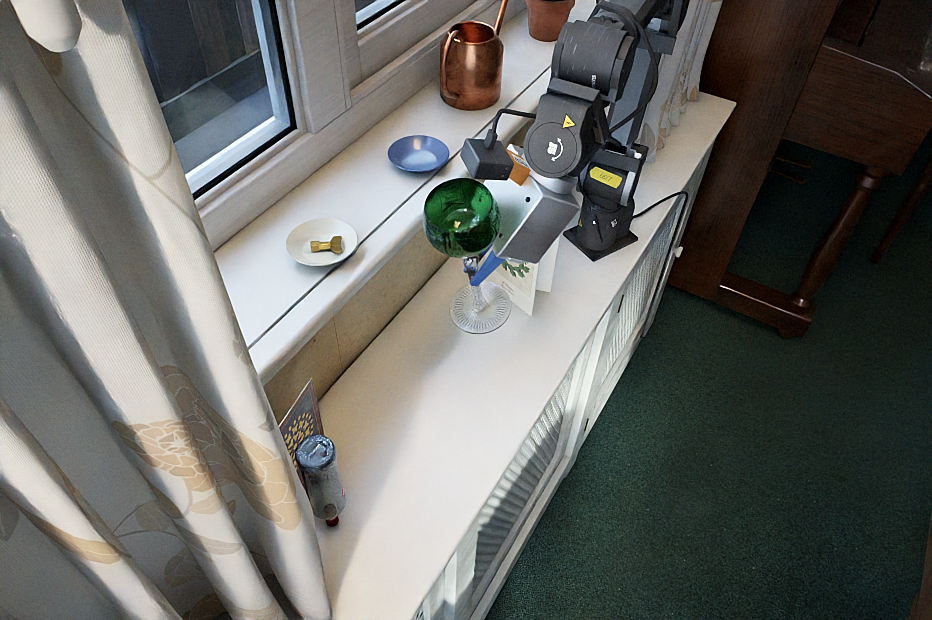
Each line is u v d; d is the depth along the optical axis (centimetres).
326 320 78.6
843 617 143.9
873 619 143.8
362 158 97.3
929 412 180.0
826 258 171.5
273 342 74.2
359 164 96.3
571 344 99.8
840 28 149.8
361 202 90.7
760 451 170.3
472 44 99.8
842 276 213.7
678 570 149.4
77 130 30.0
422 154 97.9
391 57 102.8
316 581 66.9
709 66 156.1
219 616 72.9
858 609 145.1
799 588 147.6
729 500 161.0
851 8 156.9
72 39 22.3
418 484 84.0
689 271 195.4
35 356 39.2
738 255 218.6
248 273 81.1
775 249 221.2
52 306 31.0
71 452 45.7
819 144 154.2
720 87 157.8
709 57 154.8
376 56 99.4
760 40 147.1
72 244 28.0
